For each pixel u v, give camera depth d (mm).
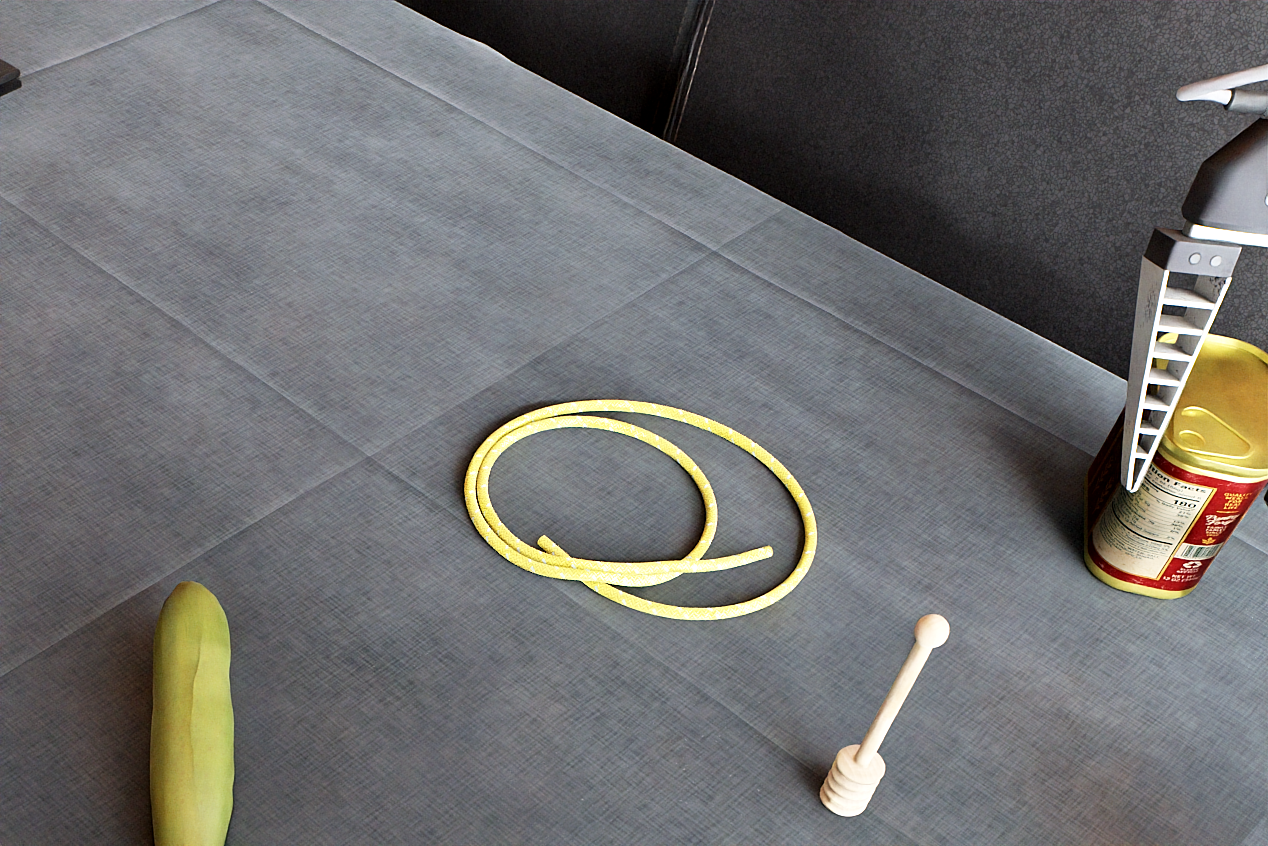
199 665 632
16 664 680
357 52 1031
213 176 931
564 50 1154
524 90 1008
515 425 788
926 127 946
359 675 684
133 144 950
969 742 673
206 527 739
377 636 699
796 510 763
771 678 692
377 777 649
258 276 868
